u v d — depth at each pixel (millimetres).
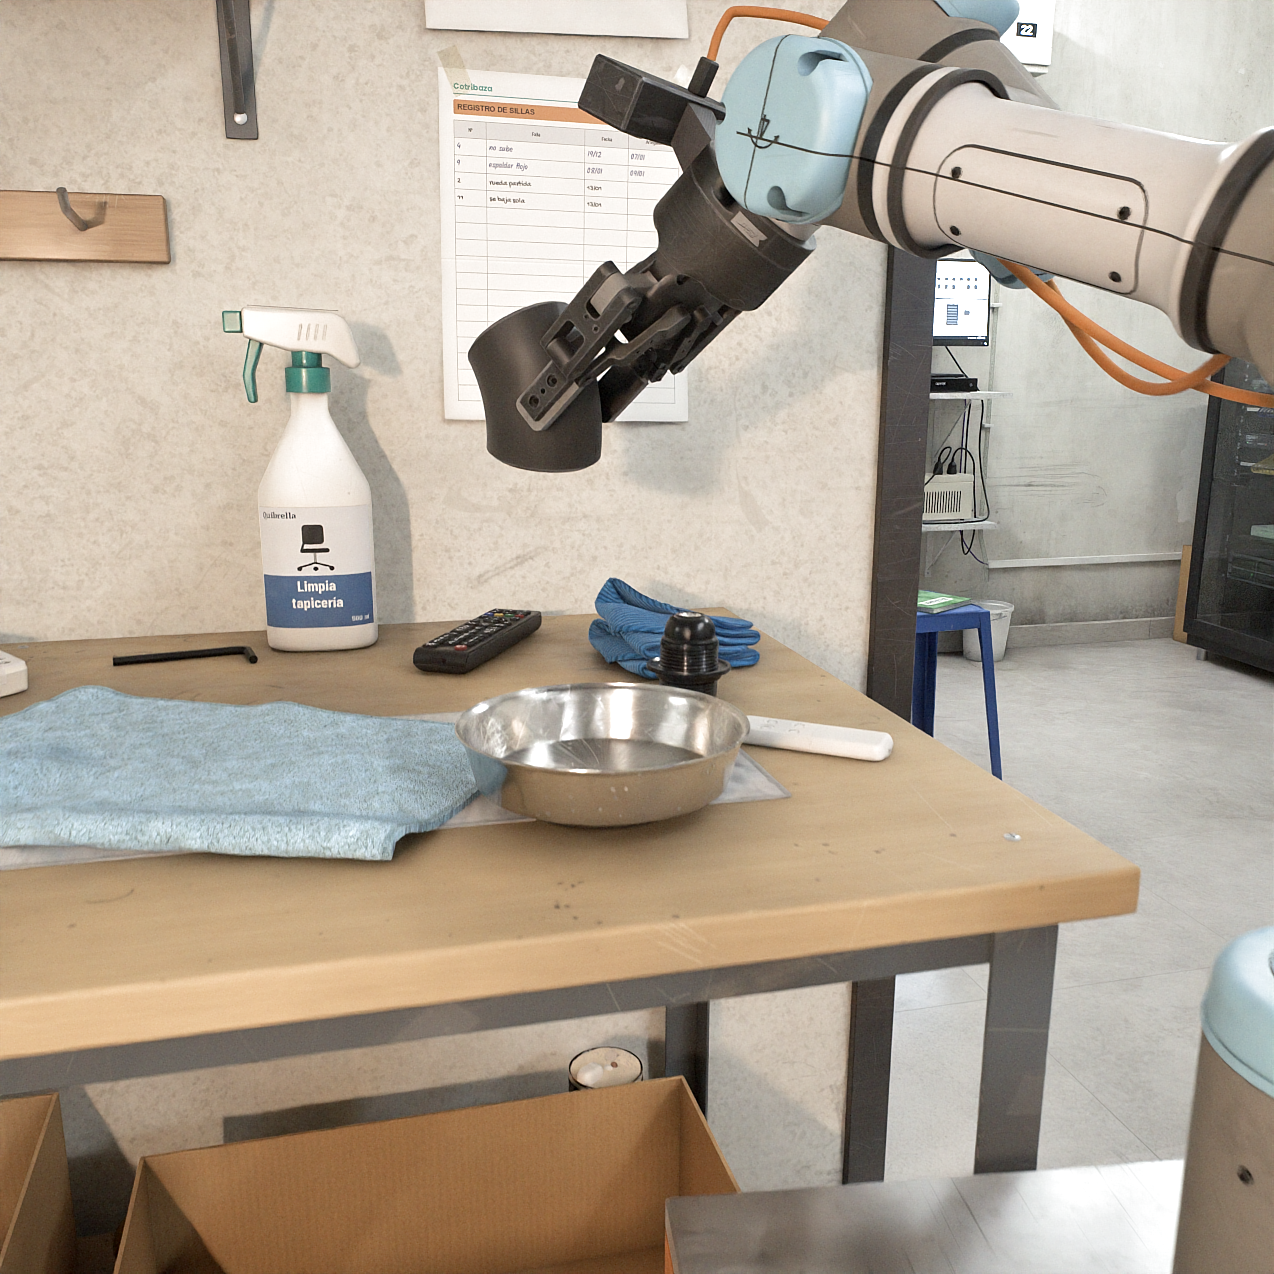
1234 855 2528
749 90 434
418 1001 465
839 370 1102
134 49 904
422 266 991
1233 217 328
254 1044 488
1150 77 3984
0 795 587
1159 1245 518
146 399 961
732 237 580
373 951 461
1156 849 2558
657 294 599
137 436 965
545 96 984
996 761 2866
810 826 586
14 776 604
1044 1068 591
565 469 676
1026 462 4192
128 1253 841
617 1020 1198
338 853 537
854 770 666
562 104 989
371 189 968
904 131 405
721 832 578
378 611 1046
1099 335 466
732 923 493
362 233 973
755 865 541
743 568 1123
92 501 968
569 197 1007
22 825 547
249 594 1015
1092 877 534
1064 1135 1615
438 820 576
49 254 907
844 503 1134
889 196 415
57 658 907
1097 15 3890
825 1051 1270
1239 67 4057
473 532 1051
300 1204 964
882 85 417
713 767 566
